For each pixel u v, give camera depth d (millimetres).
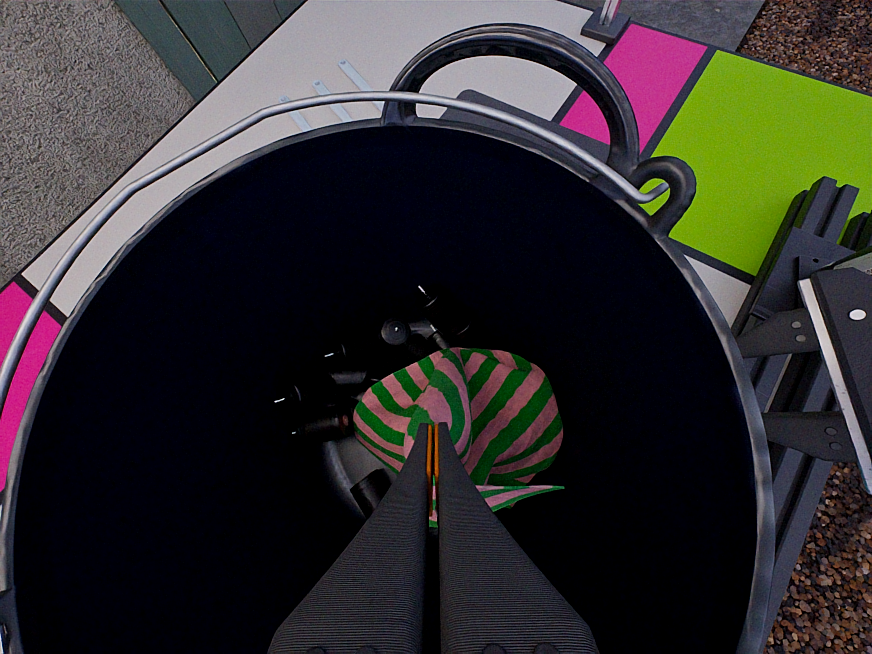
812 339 193
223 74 788
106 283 195
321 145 218
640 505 193
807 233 378
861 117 468
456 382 212
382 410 344
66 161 655
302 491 340
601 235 200
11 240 648
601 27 551
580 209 201
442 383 204
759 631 119
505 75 555
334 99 190
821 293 187
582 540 225
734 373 146
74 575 169
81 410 193
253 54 632
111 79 648
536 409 292
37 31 548
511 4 606
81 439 191
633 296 199
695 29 1737
